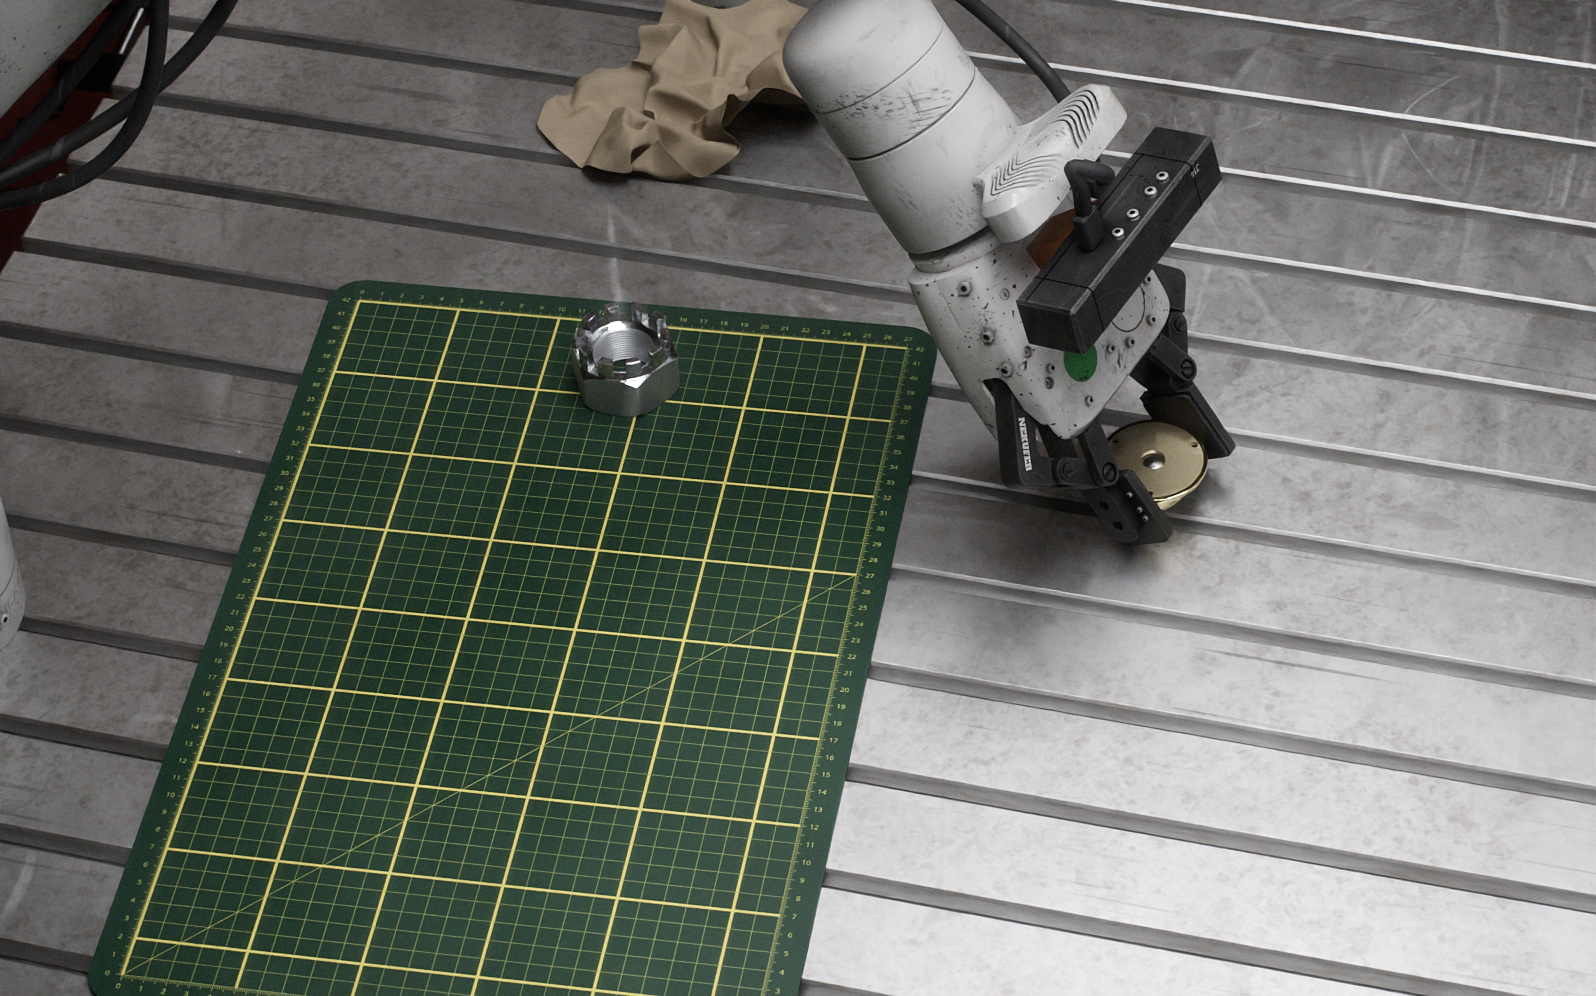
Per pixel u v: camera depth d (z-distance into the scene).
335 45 2.261
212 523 2.014
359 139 2.202
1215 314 2.081
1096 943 1.816
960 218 1.877
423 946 1.829
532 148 2.191
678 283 2.114
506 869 1.856
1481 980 1.792
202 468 2.040
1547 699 1.899
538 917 1.837
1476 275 2.092
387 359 2.083
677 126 2.193
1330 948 1.808
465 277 2.125
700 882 1.846
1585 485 1.989
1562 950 1.801
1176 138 1.896
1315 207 2.131
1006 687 1.921
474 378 2.070
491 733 1.911
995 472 2.013
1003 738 1.898
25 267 2.146
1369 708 1.900
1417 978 1.795
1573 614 1.933
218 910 1.848
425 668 1.940
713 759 1.894
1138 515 1.950
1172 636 1.936
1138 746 1.891
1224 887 1.834
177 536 2.010
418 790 1.890
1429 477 1.998
